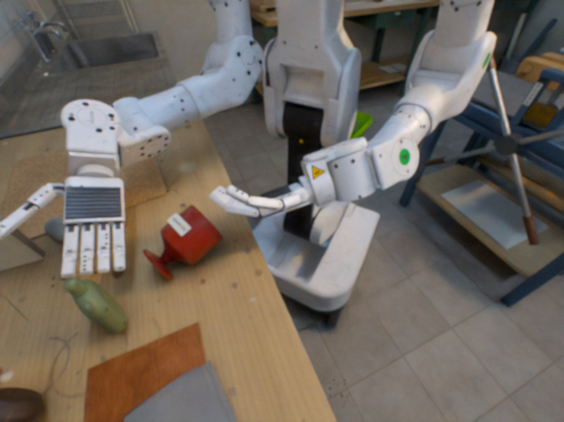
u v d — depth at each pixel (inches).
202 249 17.80
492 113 43.94
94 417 13.27
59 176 26.58
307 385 14.15
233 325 16.38
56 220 20.55
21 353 15.44
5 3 47.39
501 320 50.54
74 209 15.81
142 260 19.77
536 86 37.16
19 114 37.02
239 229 21.72
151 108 20.38
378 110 110.85
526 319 50.60
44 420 13.28
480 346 47.43
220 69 22.40
